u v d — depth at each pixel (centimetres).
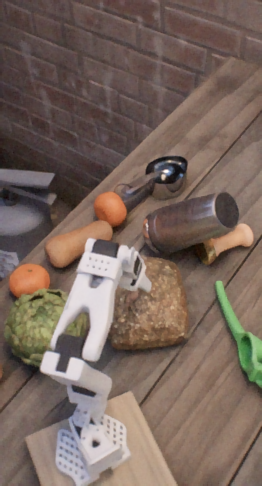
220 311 108.3
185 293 106.9
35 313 97.8
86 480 86.5
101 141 222.8
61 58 205.9
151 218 112.8
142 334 99.7
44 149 248.2
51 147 244.0
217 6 157.9
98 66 198.3
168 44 175.1
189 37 169.3
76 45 197.7
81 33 192.9
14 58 221.3
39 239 181.5
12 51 219.4
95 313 76.6
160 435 93.9
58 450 89.4
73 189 254.1
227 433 93.8
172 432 94.1
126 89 197.5
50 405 97.4
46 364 73.4
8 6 205.0
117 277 80.0
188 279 113.0
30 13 201.3
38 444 91.6
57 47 203.6
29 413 96.6
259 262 115.3
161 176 124.1
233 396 97.8
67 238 112.9
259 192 127.2
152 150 136.5
